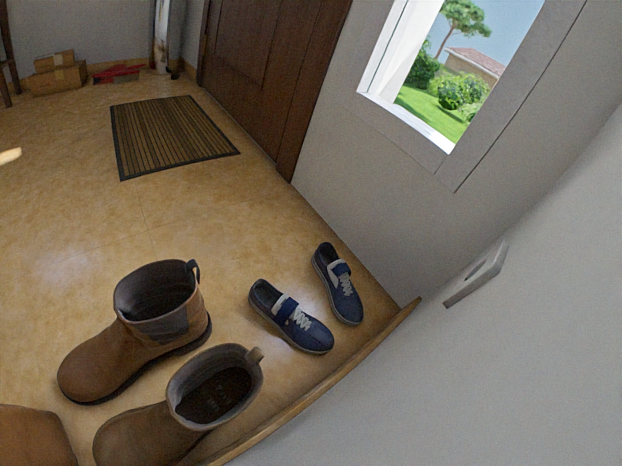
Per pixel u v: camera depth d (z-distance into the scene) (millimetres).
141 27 949
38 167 456
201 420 270
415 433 83
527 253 162
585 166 155
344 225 618
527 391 53
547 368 53
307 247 591
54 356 248
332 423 169
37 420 143
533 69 204
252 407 329
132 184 543
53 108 652
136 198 520
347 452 105
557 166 229
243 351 234
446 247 416
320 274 534
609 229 68
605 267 57
